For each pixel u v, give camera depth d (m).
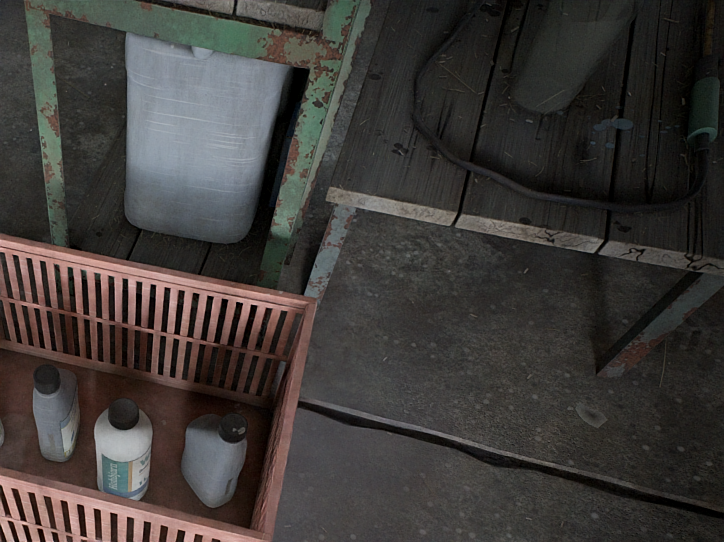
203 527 0.891
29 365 1.370
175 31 0.956
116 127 1.713
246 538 0.885
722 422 1.317
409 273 1.491
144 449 1.082
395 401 1.339
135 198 1.327
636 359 1.308
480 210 1.153
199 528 0.895
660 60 1.313
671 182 1.174
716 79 1.236
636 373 1.368
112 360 1.385
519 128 1.242
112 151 1.495
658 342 1.266
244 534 0.884
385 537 1.206
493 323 1.427
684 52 1.321
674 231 1.125
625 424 1.315
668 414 1.325
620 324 1.423
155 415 1.316
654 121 1.241
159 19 0.950
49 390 1.080
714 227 1.127
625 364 1.323
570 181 1.180
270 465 1.092
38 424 1.168
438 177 1.190
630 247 1.118
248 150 1.189
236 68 1.077
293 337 1.412
